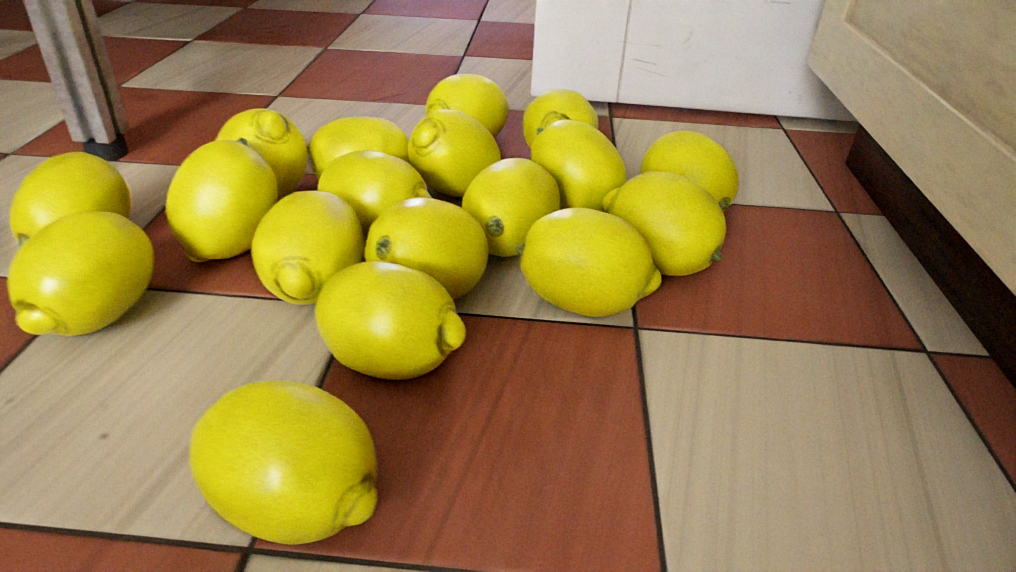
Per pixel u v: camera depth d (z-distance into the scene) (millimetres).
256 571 326
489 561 335
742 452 397
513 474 379
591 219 455
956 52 428
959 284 515
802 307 515
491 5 1243
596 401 427
